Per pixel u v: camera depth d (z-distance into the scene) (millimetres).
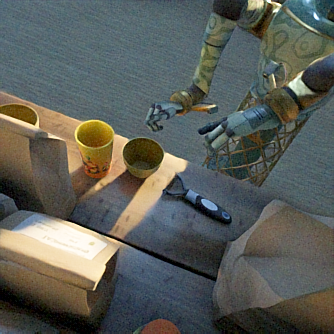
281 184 1736
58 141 448
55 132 728
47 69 2001
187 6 2846
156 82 2117
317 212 712
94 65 2112
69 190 537
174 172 714
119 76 2088
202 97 743
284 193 1700
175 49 2402
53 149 455
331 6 698
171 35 2513
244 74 2347
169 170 715
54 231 363
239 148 1290
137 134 1790
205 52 653
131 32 2439
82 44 2231
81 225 602
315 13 680
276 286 353
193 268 583
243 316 449
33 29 2229
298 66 722
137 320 514
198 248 607
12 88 1844
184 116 1954
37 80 1923
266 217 432
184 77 2205
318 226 364
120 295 532
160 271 567
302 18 690
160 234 612
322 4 730
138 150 696
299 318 338
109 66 2135
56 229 368
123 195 653
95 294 352
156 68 2214
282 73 758
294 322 354
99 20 2458
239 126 461
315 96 443
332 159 1925
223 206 678
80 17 2433
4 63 1962
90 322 450
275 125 471
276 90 453
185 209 657
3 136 379
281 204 405
